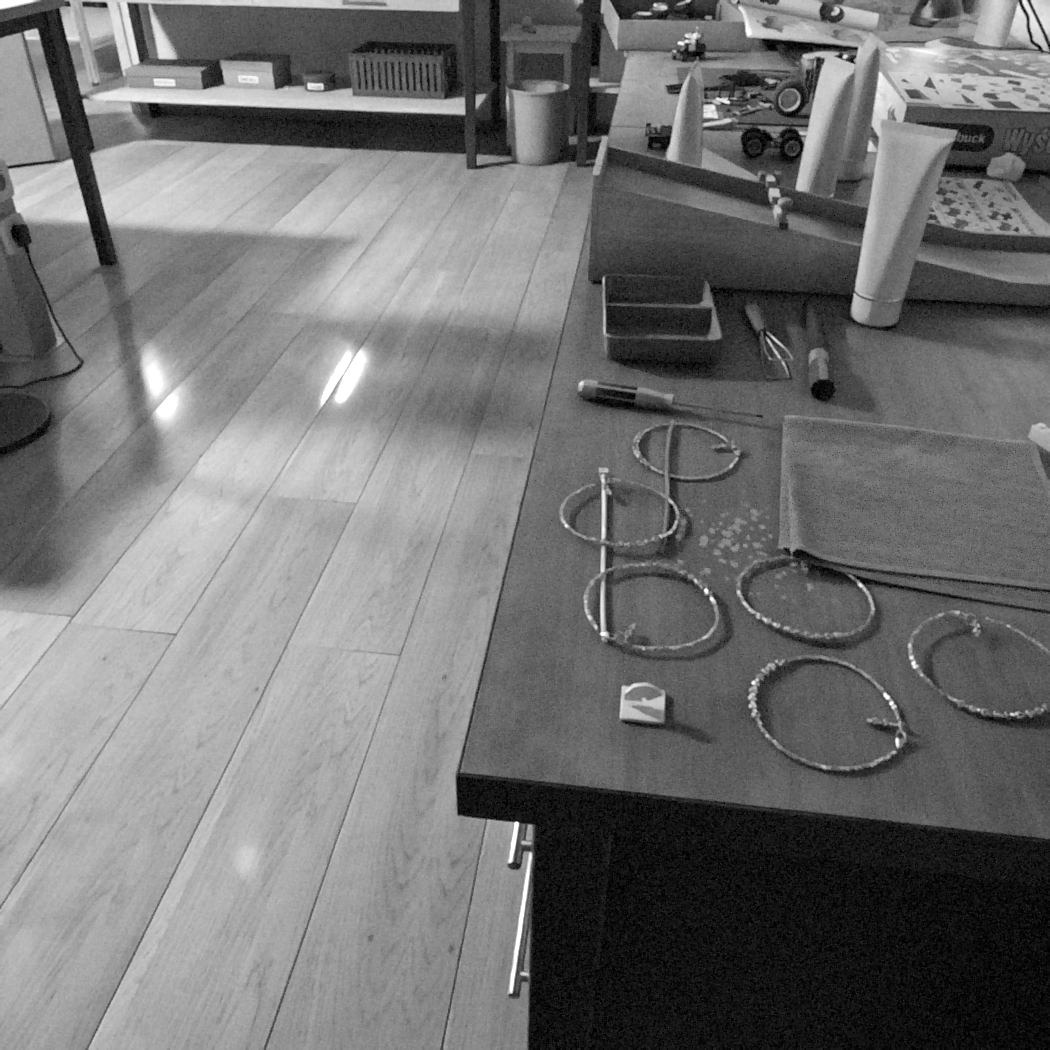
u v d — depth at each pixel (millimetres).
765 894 537
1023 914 516
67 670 1464
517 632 462
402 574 1668
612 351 705
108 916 1126
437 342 2466
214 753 1332
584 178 3745
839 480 569
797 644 457
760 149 1190
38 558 1696
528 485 570
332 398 2207
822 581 497
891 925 538
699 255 817
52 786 1282
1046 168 1149
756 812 378
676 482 574
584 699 425
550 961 521
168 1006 1039
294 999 1047
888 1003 587
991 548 515
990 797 383
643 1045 660
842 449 600
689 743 405
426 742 1352
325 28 4279
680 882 541
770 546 522
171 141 4169
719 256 815
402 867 1185
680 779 389
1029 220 997
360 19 4238
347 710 1401
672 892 548
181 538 1750
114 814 1246
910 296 813
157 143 4138
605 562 505
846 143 1091
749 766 395
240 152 4025
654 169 905
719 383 684
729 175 899
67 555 1704
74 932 1109
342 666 1477
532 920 500
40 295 2352
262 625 1554
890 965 562
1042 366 712
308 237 3136
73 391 2224
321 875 1174
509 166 3880
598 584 493
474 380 2289
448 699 1421
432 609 1591
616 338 697
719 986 601
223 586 1636
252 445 2028
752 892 538
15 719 1380
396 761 1323
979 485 567
